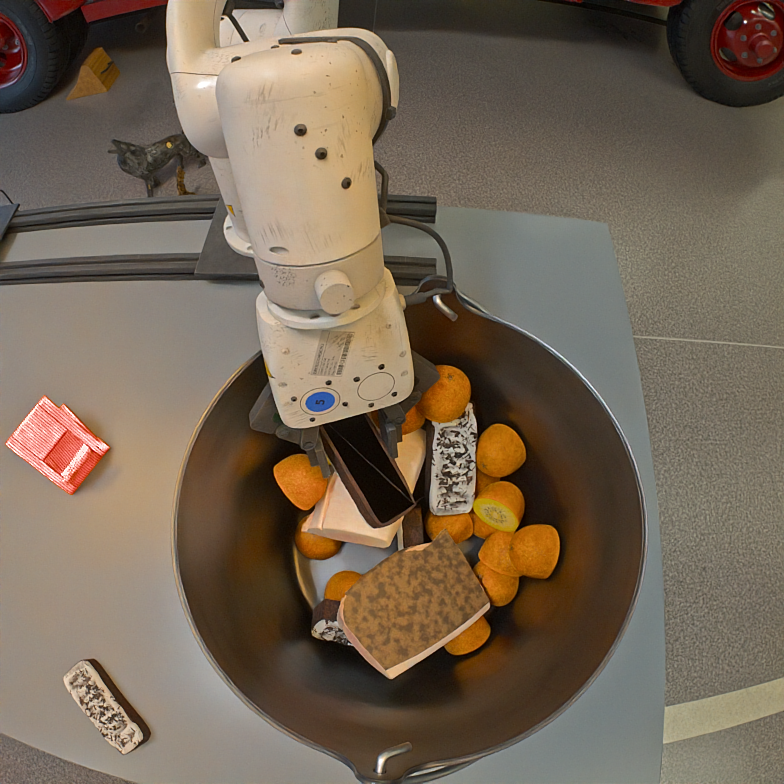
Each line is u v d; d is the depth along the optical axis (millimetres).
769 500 1229
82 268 647
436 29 2281
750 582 1132
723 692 1010
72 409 586
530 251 689
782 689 990
